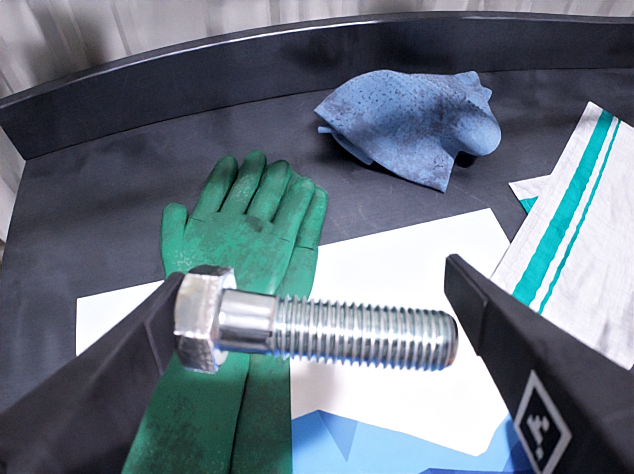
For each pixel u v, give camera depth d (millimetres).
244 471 223
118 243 325
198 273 112
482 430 237
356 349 110
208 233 308
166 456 217
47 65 372
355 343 109
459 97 325
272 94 420
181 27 394
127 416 80
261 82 403
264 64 386
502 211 339
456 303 116
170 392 240
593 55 462
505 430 235
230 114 412
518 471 219
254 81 400
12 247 323
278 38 365
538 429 66
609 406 50
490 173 363
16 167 468
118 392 78
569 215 332
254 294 117
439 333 110
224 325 110
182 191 355
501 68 457
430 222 329
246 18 407
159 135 398
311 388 257
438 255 311
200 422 229
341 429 241
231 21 406
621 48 458
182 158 378
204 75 378
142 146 390
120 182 363
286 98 425
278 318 112
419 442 235
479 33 406
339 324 111
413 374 260
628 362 243
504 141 388
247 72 389
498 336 88
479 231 323
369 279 301
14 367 260
